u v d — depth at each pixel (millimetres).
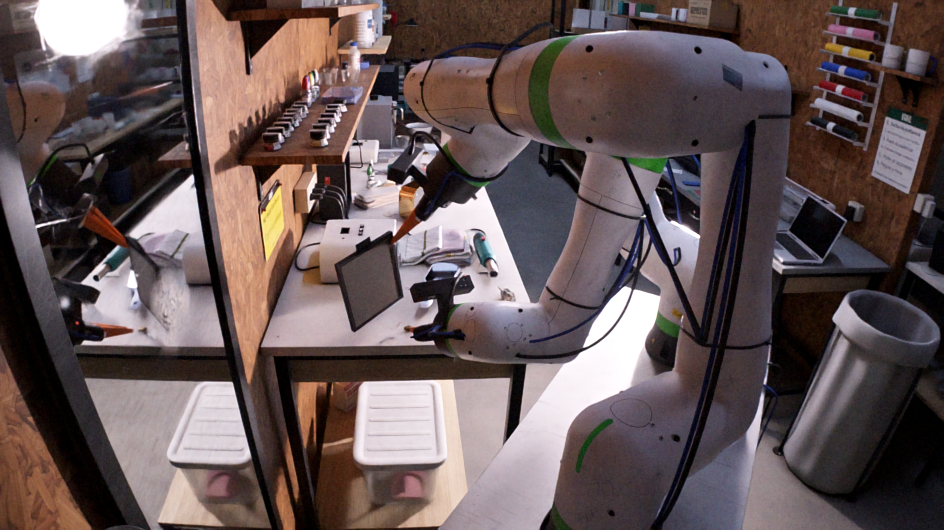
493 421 2246
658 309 1116
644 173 814
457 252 1502
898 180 1924
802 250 2042
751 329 619
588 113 488
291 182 1491
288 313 1253
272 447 1208
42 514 369
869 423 1663
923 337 1675
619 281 884
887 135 1965
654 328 1134
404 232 1052
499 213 4356
